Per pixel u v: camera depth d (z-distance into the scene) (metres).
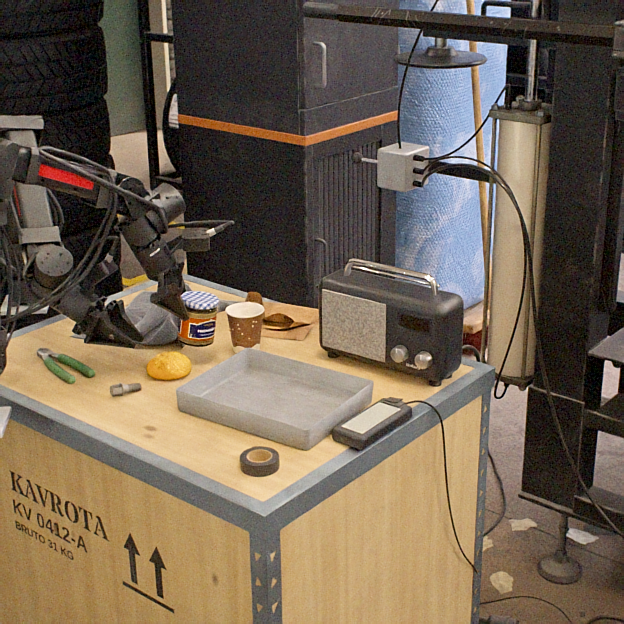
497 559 2.568
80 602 1.870
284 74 2.829
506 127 2.237
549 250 2.268
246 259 3.126
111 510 1.721
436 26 2.217
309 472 1.582
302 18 2.739
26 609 2.003
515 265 2.322
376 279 1.889
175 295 1.860
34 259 1.880
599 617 2.354
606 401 2.684
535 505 2.785
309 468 1.593
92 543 1.787
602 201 2.172
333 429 1.661
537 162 2.218
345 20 2.360
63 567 1.871
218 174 3.096
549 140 2.228
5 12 2.923
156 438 1.682
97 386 1.854
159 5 6.599
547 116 2.186
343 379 1.806
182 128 3.134
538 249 2.311
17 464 1.867
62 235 3.260
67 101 3.105
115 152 6.366
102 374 1.899
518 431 3.153
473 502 1.978
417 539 1.842
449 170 2.438
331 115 2.915
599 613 2.378
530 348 2.395
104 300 1.906
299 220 2.949
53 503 1.828
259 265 3.100
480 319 3.284
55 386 1.856
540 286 2.308
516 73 4.044
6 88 2.992
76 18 3.064
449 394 1.812
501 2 2.373
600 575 2.506
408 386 1.844
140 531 1.687
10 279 1.747
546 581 2.487
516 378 2.407
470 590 2.054
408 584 1.853
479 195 3.262
